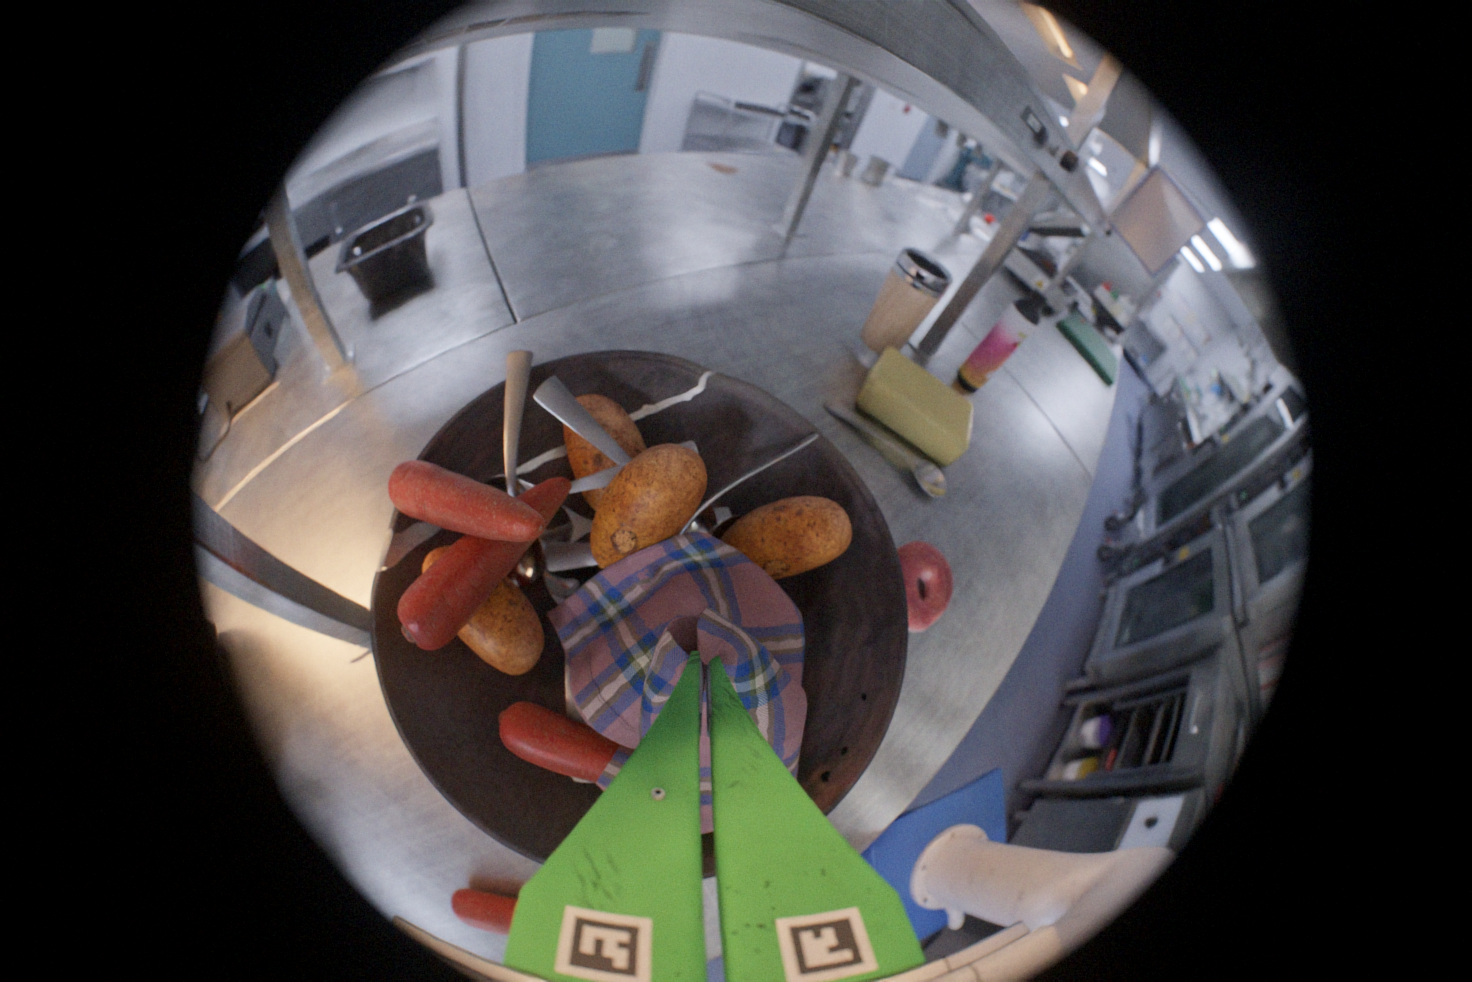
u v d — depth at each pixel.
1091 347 1.032
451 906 0.112
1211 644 0.663
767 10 0.085
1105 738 1.001
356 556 0.248
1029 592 0.434
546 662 0.261
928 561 0.381
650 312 0.490
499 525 0.175
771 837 0.073
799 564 0.285
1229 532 0.816
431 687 0.190
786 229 0.707
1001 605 0.412
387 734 0.190
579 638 0.247
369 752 0.172
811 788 0.215
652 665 0.173
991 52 0.100
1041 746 1.210
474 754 0.180
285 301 0.318
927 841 0.312
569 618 0.256
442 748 0.164
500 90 1.176
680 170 0.803
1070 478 0.593
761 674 0.180
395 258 0.351
